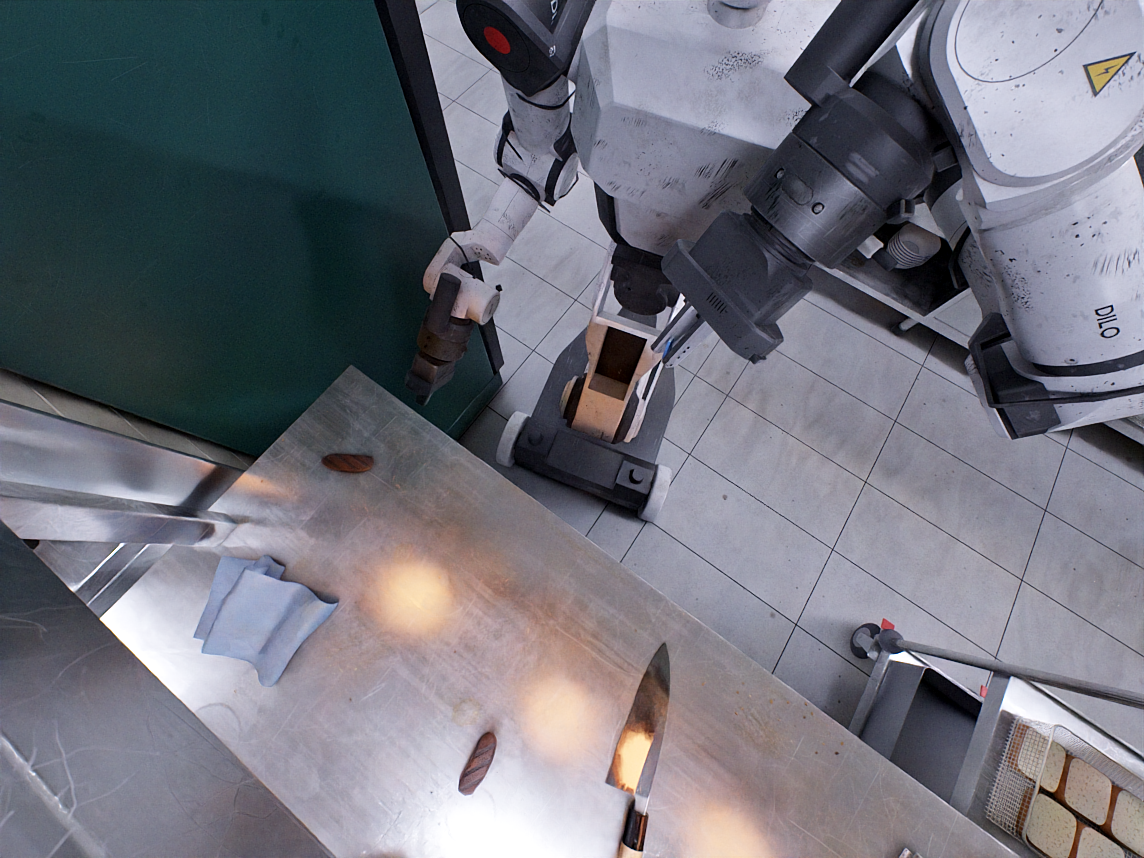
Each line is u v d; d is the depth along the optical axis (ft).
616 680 1.801
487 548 1.957
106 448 1.504
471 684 1.783
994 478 5.186
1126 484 5.204
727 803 1.675
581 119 1.478
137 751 0.330
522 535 1.979
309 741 1.706
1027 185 0.698
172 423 1.938
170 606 1.848
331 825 1.623
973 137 0.684
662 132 1.330
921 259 5.158
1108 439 5.386
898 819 1.673
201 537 1.805
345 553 1.934
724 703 1.784
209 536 1.842
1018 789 2.772
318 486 2.027
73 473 1.460
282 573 1.901
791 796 1.688
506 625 1.857
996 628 4.649
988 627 4.650
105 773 0.303
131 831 0.283
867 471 5.175
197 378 1.913
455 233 2.277
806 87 0.811
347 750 1.699
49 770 0.283
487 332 4.124
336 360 2.595
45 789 0.274
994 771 2.800
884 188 0.796
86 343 1.494
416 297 2.891
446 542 1.960
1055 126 0.643
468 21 1.401
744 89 1.200
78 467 1.463
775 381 5.526
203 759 0.360
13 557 0.411
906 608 4.691
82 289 1.400
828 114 0.797
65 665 0.352
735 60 1.174
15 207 1.179
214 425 2.133
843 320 5.845
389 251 2.441
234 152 1.533
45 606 0.388
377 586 1.894
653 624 1.873
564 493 4.998
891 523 4.983
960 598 4.738
